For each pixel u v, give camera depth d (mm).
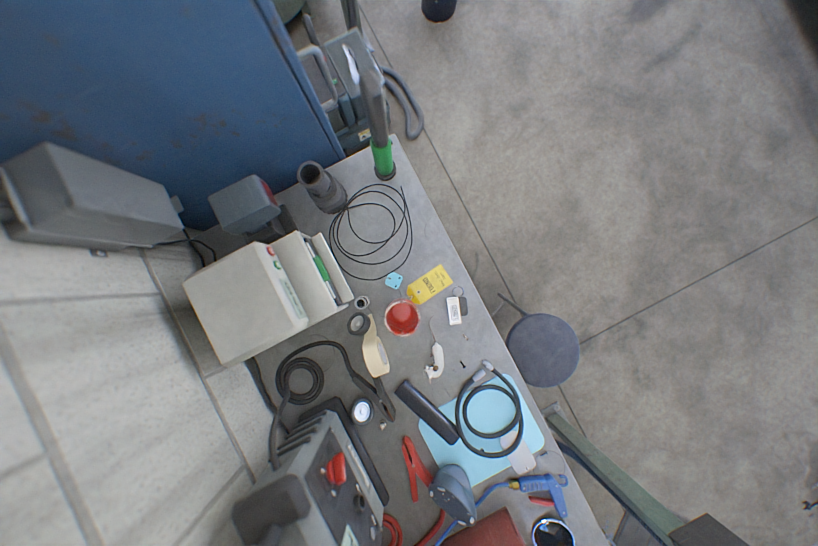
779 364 1482
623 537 1442
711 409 1475
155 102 325
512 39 1534
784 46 1531
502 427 583
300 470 373
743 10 1538
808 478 1464
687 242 1501
